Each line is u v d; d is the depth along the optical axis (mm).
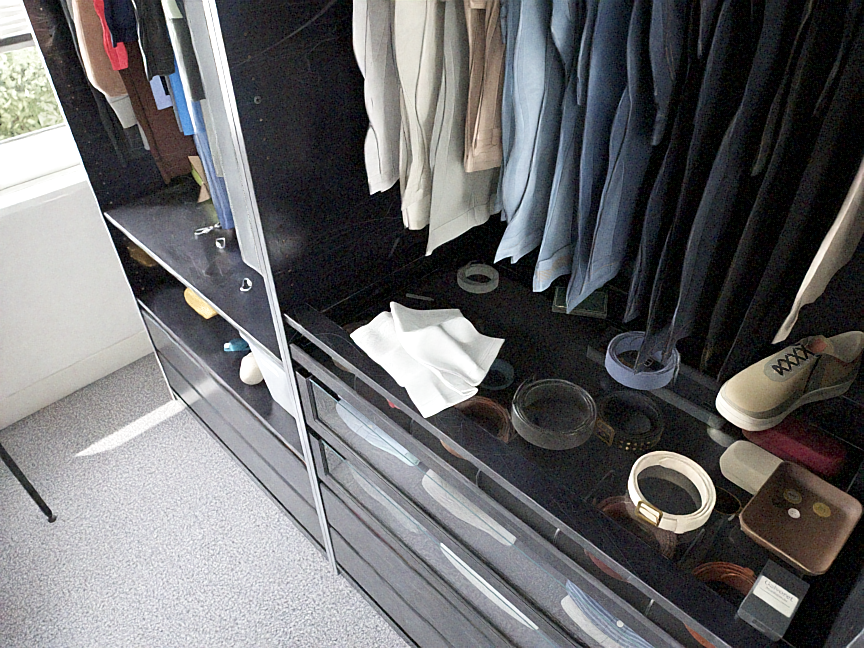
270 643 1640
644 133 756
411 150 993
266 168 1013
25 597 1737
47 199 1943
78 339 2317
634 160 773
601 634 969
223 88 929
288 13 919
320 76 1009
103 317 2353
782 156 652
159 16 1149
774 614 700
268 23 903
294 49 953
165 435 2211
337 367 1214
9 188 1959
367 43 945
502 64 860
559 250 944
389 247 1319
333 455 1462
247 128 955
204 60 1064
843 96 558
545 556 891
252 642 1642
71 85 1624
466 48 884
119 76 1493
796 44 556
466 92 930
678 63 653
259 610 1711
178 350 1935
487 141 910
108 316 2366
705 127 667
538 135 833
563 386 973
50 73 1576
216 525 1923
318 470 1468
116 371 2475
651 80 715
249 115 948
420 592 1352
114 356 2446
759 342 777
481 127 890
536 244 971
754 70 578
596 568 880
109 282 2309
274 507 1974
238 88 915
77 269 2199
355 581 1704
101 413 2297
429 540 1333
